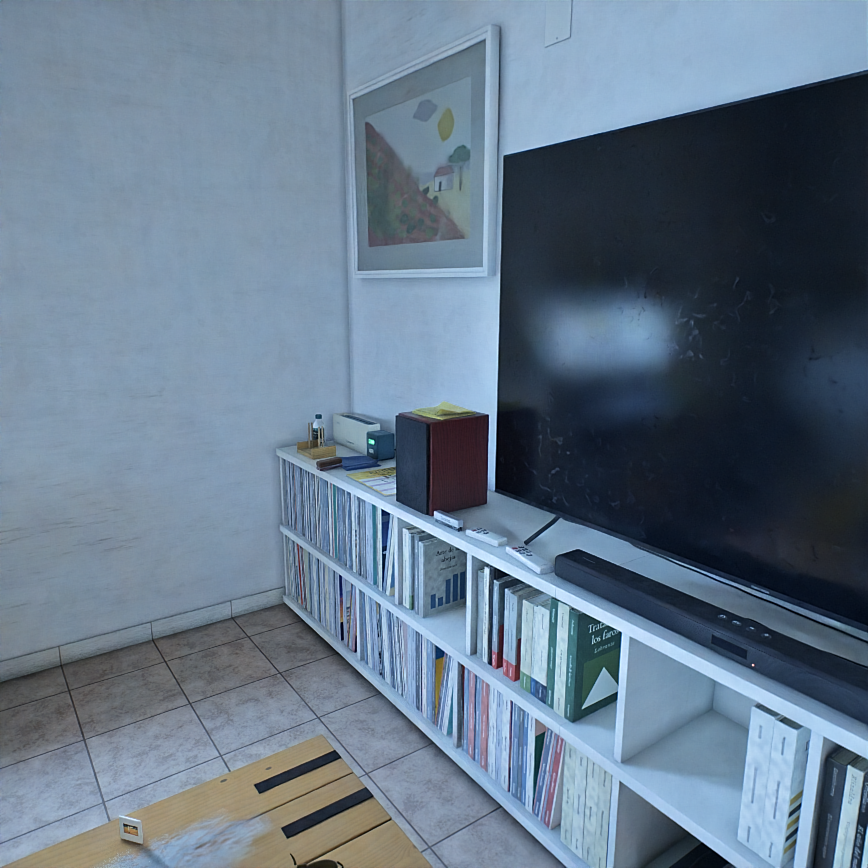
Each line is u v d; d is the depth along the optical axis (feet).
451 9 7.571
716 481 5.031
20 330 7.941
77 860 4.277
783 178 4.379
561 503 6.385
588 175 5.653
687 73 5.374
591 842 5.575
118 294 8.463
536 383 6.461
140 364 8.757
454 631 7.078
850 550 4.324
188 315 8.989
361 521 8.211
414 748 7.269
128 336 8.615
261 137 9.120
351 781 4.942
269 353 9.727
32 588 8.512
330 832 4.486
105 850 4.350
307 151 9.516
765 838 4.283
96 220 8.182
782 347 4.513
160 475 9.157
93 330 8.375
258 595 10.285
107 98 8.026
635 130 5.233
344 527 8.605
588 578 5.238
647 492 5.556
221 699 8.115
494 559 6.017
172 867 4.219
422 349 8.855
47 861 4.272
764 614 4.978
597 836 5.505
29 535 8.383
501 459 7.025
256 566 10.218
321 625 9.541
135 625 9.333
